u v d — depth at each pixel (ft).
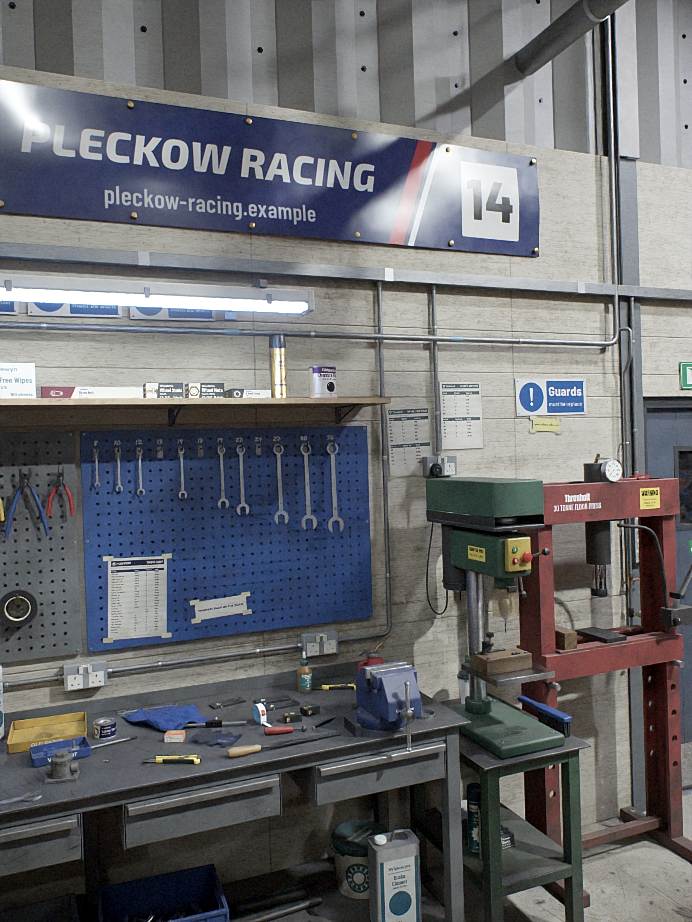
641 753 12.315
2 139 8.709
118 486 9.098
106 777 7.273
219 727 8.507
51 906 8.397
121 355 9.258
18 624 8.517
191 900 8.923
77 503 9.050
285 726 8.267
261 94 10.363
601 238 12.102
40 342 8.906
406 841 8.698
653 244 12.518
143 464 9.270
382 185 10.584
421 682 10.824
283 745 7.859
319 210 10.200
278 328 10.028
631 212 12.283
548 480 11.680
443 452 10.972
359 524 10.372
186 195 9.522
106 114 9.168
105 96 9.171
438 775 8.404
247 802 7.570
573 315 11.884
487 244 11.237
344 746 7.868
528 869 9.117
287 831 10.046
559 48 10.931
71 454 8.953
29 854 6.798
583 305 11.959
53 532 8.873
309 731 8.302
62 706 8.952
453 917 8.470
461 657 11.079
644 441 12.537
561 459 11.776
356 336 10.259
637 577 12.298
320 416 10.244
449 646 11.003
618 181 12.078
